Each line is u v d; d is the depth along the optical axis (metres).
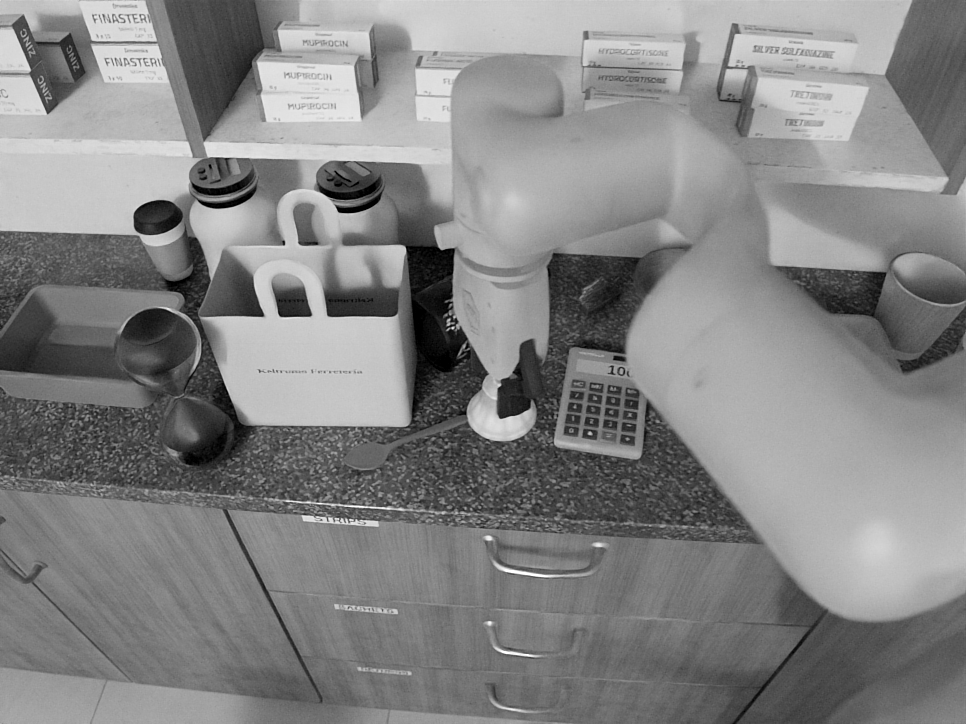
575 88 0.818
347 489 0.821
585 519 0.797
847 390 0.272
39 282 1.051
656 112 0.438
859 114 0.790
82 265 1.076
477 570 0.938
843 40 0.742
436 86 0.736
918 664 0.296
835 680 1.139
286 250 0.828
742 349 0.298
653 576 0.918
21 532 0.969
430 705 1.348
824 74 0.711
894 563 0.245
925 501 0.244
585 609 1.000
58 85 0.832
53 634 1.249
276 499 0.812
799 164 0.721
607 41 0.763
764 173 0.725
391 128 0.759
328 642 1.157
